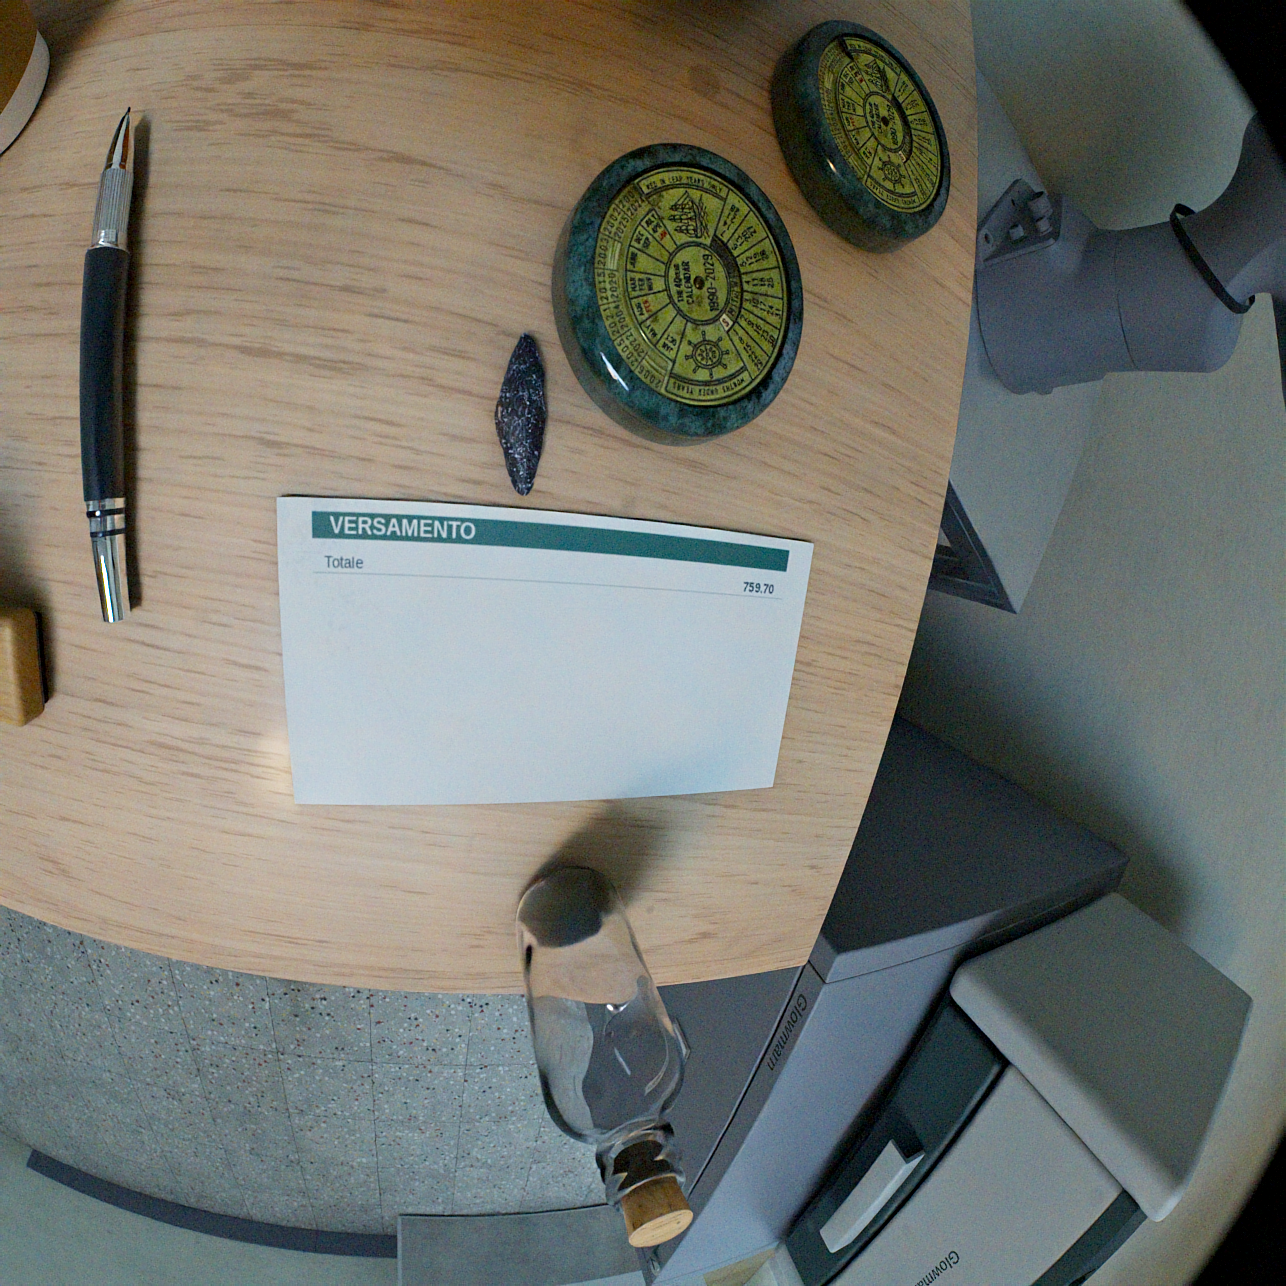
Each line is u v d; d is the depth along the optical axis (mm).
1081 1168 165
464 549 137
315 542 127
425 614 139
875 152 119
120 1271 766
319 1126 1103
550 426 136
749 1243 397
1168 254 184
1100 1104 173
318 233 109
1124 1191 129
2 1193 678
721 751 173
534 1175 1346
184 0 75
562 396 135
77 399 101
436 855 159
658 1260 375
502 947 174
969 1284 197
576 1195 1437
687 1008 428
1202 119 152
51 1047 858
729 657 165
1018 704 659
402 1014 1059
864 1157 337
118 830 131
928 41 125
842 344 150
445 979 172
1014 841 449
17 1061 836
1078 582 569
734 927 199
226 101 91
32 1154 890
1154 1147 126
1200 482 373
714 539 153
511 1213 1393
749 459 152
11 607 101
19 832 120
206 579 123
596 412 138
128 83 79
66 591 111
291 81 95
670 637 159
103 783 126
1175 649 415
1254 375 267
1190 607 395
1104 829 490
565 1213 1429
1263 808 266
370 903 158
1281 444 243
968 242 151
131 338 102
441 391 127
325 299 114
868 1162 331
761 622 165
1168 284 192
